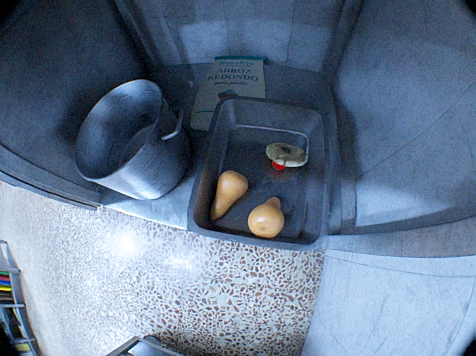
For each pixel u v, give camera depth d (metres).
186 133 0.554
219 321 0.521
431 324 0.069
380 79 0.317
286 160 0.371
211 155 0.376
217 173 0.434
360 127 0.447
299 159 0.378
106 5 0.283
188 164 0.517
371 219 0.349
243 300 0.549
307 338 0.458
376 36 0.281
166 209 0.476
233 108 0.424
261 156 0.449
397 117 0.270
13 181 0.171
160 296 0.559
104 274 0.585
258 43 0.585
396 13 0.162
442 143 0.146
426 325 0.077
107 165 0.453
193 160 0.520
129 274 0.590
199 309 0.541
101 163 0.423
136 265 0.604
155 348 0.376
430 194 0.172
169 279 0.585
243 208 0.409
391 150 0.298
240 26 0.515
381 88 0.319
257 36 0.552
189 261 0.608
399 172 0.267
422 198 0.192
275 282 0.566
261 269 0.586
